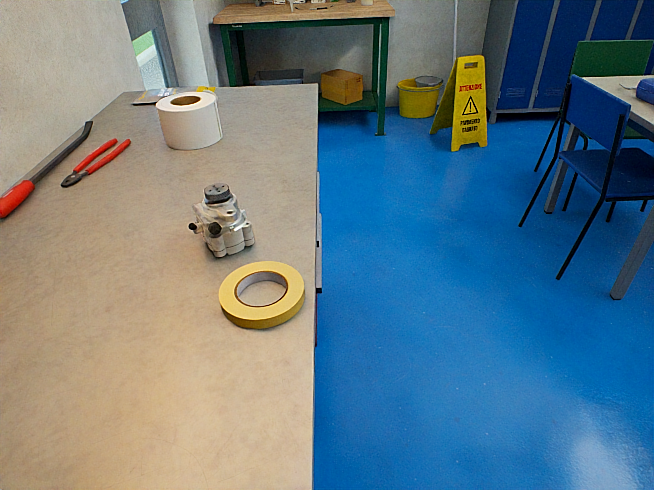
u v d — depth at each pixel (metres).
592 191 2.591
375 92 3.699
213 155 1.080
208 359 0.566
